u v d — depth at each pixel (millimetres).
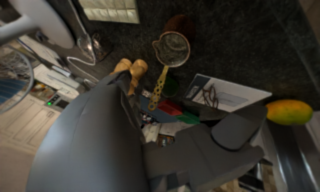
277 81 184
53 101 2204
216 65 206
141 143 56
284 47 135
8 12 287
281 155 935
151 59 261
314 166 756
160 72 296
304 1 487
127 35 220
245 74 199
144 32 199
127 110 51
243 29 137
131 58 286
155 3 148
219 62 198
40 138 1885
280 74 170
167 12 154
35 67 2260
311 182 716
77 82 790
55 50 416
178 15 146
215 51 181
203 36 166
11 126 1883
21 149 1689
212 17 139
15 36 213
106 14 185
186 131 53
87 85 737
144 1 151
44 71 2319
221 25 143
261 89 215
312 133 659
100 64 384
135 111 126
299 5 106
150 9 158
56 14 225
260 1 107
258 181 814
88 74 521
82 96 51
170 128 2270
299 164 813
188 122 573
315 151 789
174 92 295
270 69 170
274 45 138
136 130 51
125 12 170
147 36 205
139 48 242
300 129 934
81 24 231
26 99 2153
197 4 132
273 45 139
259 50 152
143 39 215
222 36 155
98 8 182
